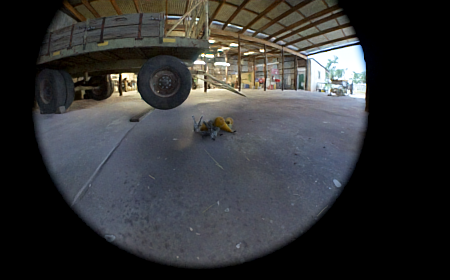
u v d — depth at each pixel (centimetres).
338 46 394.4
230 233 16.1
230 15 376.4
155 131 79.1
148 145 58.9
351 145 32.0
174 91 151.9
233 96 314.1
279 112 124.8
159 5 303.3
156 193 28.6
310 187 22.7
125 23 105.2
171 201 26.2
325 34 348.4
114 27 101.9
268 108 149.8
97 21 92.8
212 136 68.9
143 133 74.4
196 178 36.5
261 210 21.0
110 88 267.0
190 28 268.2
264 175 34.7
